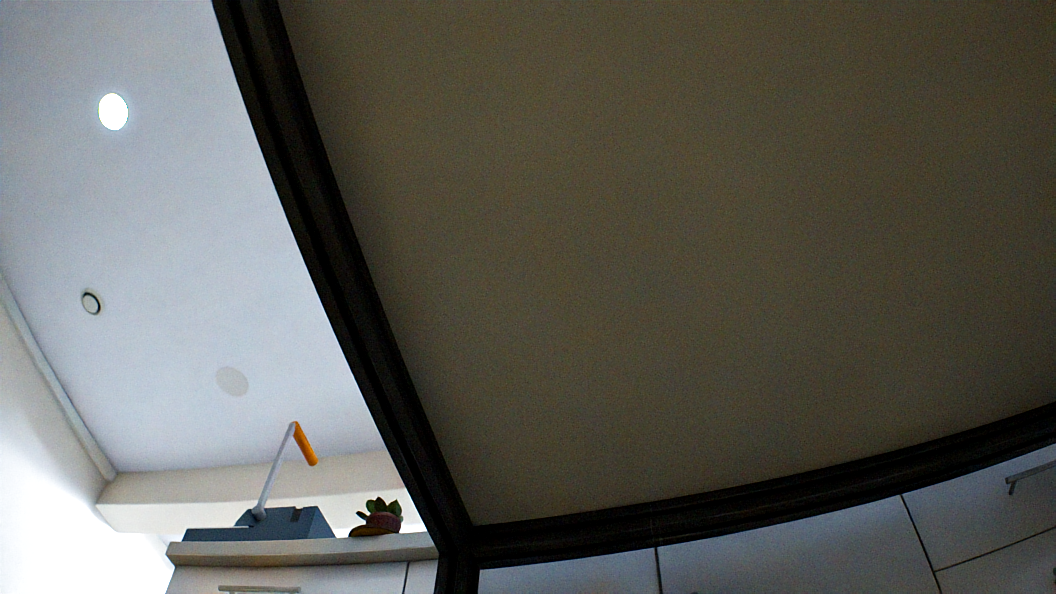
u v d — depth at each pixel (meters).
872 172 0.671
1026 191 0.670
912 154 0.658
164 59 3.006
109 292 3.719
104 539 4.261
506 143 0.667
